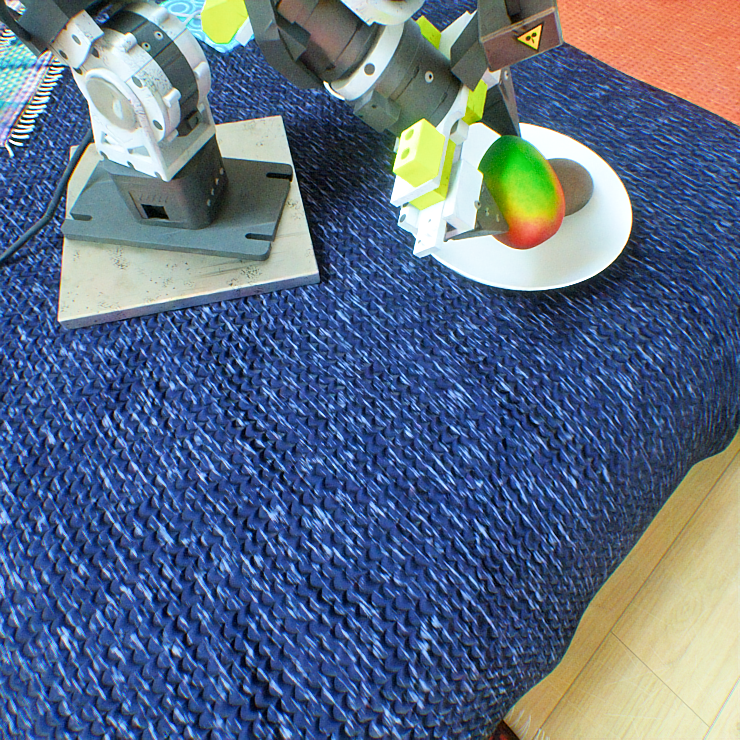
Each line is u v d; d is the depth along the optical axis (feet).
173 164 1.468
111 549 1.270
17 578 1.247
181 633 1.180
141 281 1.608
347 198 1.872
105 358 1.539
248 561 1.258
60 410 1.454
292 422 1.438
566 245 1.738
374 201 1.865
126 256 1.657
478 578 1.270
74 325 1.572
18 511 1.318
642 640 2.969
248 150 1.911
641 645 2.957
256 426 1.432
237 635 1.179
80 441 1.409
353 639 1.182
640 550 3.213
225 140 1.939
